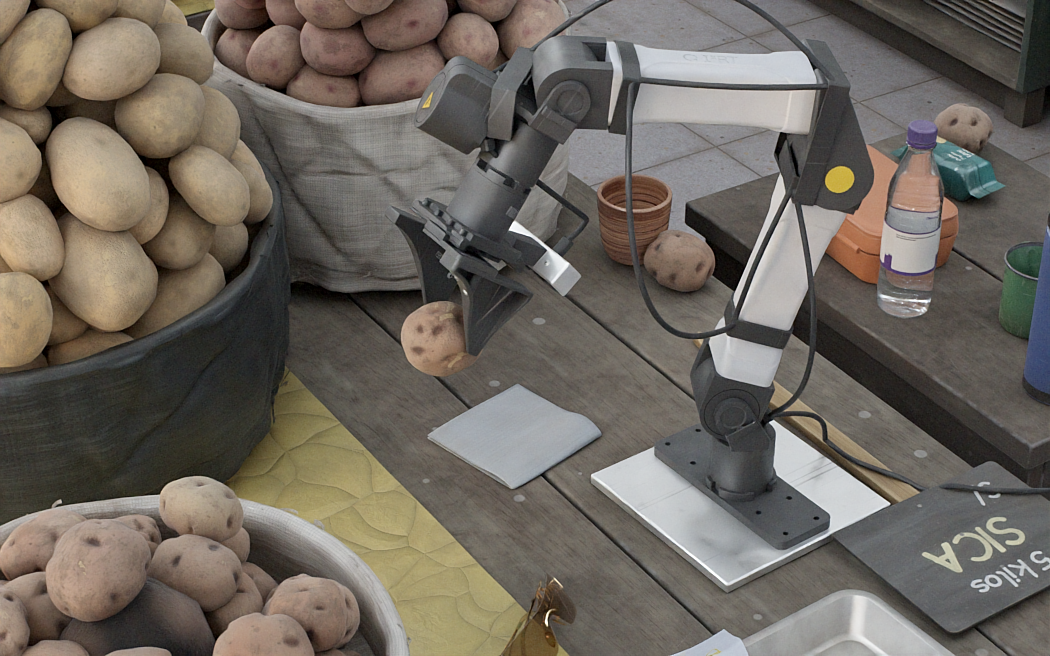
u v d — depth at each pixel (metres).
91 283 1.836
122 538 1.449
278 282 2.087
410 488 2.086
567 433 2.139
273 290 2.057
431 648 1.887
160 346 1.906
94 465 1.927
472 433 2.149
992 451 2.232
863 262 2.387
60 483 1.918
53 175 1.848
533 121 1.772
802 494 2.041
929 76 4.685
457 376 2.249
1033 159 4.362
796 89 1.757
